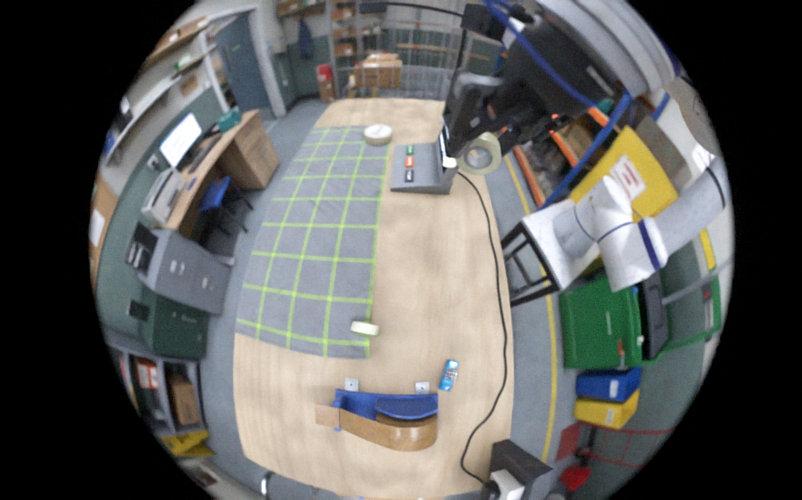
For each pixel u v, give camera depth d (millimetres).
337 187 558
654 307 447
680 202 131
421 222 521
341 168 597
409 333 392
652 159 429
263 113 2184
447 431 289
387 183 577
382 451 256
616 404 464
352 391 317
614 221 359
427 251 483
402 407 271
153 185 502
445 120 145
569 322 1096
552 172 1775
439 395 331
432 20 1537
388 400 305
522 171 1987
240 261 1254
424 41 1880
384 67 868
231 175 1351
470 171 223
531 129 138
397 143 676
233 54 1046
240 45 950
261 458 170
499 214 1647
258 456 170
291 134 2069
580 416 725
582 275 1403
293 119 2275
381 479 210
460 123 131
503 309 427
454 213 543
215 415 565
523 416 879
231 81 1502
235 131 984
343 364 348
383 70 886
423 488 199
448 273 461
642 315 665
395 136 698
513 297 1101
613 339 658
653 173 447
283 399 285
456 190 584
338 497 455
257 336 343
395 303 420
